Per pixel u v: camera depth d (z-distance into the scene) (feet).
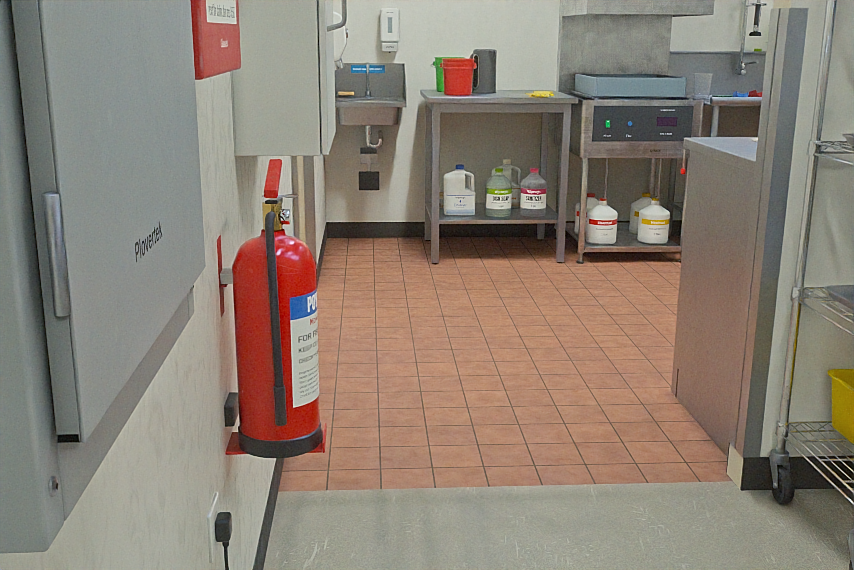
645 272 16.563
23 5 1.399
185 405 4.342
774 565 7.447
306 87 5.923
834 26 7.481
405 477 8.855
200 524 4.701
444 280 15.920
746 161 8.704
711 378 9.733
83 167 1.590
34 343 1.498
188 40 2.539
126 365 1.858
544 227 18.991
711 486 8.734
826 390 8.464
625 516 8.176
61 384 1.554
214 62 3.802
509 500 8.436
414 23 18.162
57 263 1.480
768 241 8.060
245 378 5.391
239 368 5.428
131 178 1.911
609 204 19.347
